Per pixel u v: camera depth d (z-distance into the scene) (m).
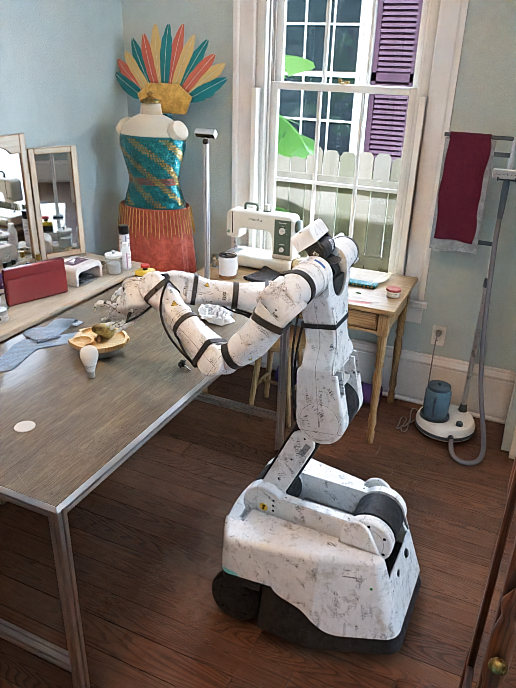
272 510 2.065
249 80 3.215
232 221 3.229
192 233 3.730
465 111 2.860
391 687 1.918
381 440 3.147
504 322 3.150
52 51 2.985
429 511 2.664
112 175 3.589
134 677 1.927
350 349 1.900
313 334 1.799
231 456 2.989
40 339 2.233
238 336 1.634
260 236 3.553
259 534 1.975
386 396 3.550
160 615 2.140
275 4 3.126
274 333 1.586
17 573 2.295
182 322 1.739
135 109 3.575
